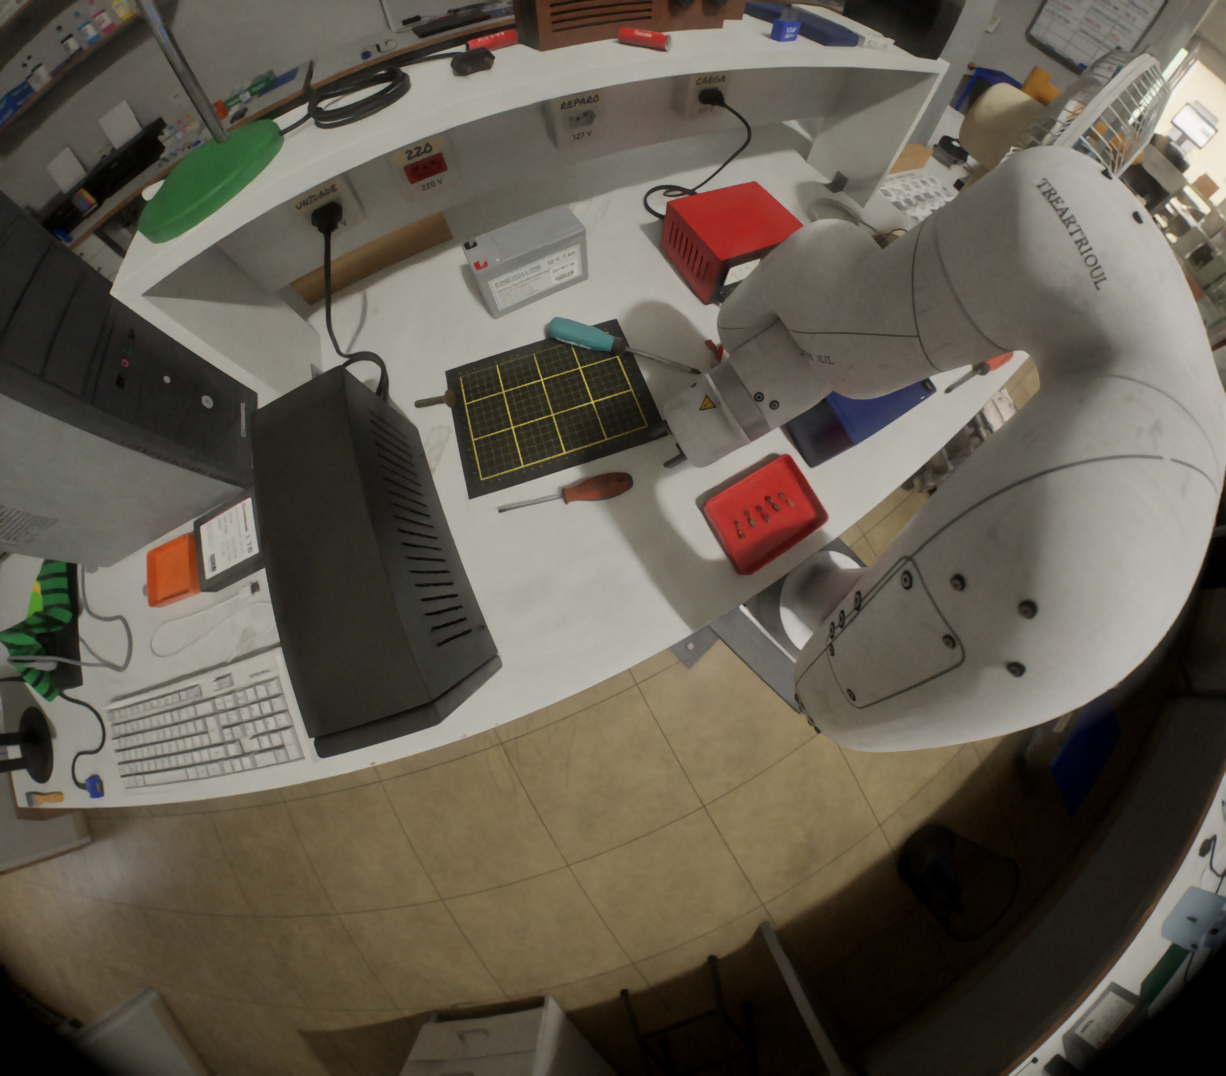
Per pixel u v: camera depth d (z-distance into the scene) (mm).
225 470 355
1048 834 493
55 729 219
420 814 773
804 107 515
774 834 719
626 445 423
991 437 90
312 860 658
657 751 864
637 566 371
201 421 338
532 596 361
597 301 513
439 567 311
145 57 890
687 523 387
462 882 676
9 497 168
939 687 78
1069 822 484
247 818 692
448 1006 434
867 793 737
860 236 187
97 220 968
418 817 768
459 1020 402
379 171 354
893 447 410
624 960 549
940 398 435
